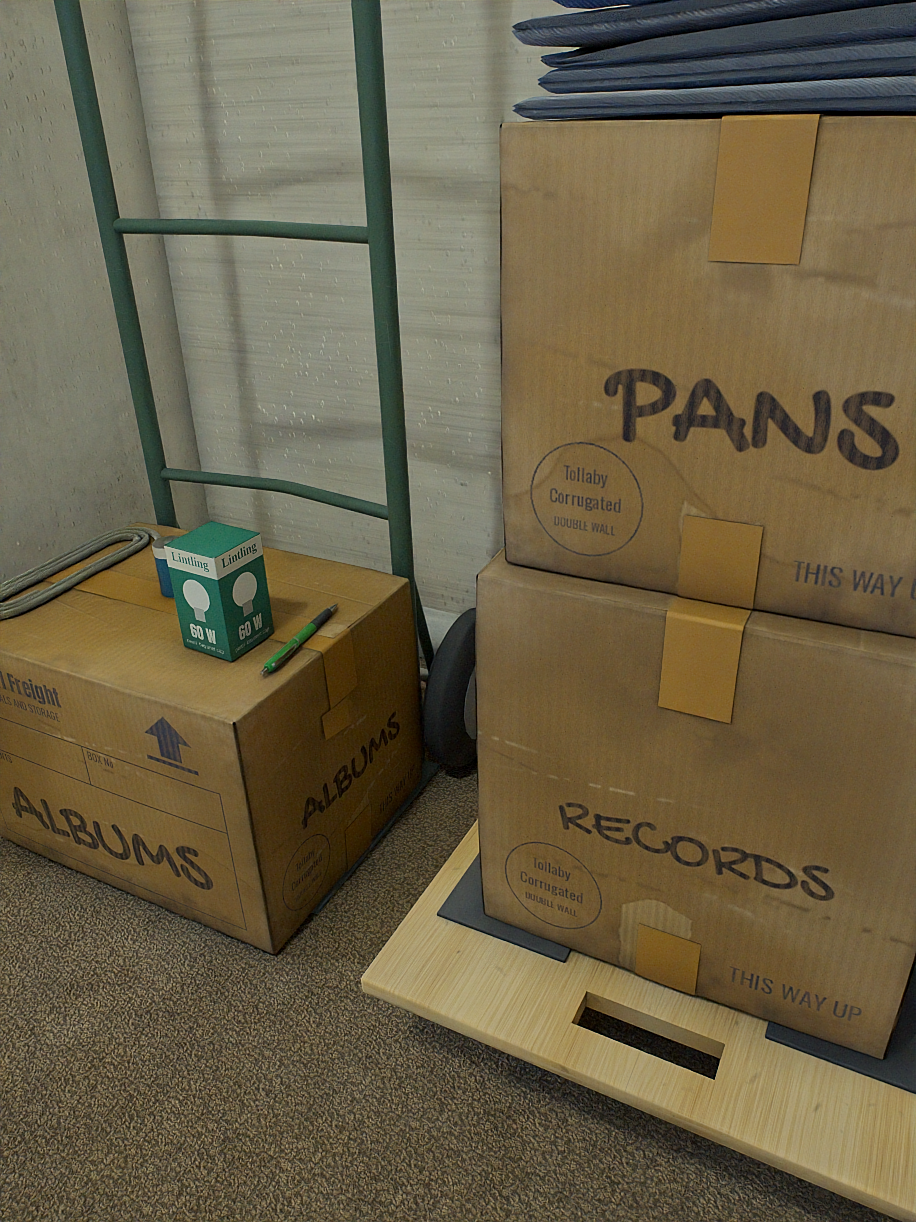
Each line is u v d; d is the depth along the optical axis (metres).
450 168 1.098
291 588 1.012
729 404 0.545
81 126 0.981
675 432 0.567
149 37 1.204
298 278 1.257
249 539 0.863
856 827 0.603
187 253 1.322
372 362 1.261
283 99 1.156
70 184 1.178
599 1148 0.754
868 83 0.461
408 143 1.108
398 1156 0.752
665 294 0.535
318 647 0.898
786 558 0.571
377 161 0.853
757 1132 0.641
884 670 0.551
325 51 1.106
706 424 0.556
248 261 1.281
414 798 1.142
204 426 1.448
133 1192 0.731
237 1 1.129
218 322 1.349
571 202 0.538
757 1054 0.694
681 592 0.613
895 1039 0.697
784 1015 0.701
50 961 0.934
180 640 0.920
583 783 0.692
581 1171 0.738
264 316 1.309
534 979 0.758
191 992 0.897
